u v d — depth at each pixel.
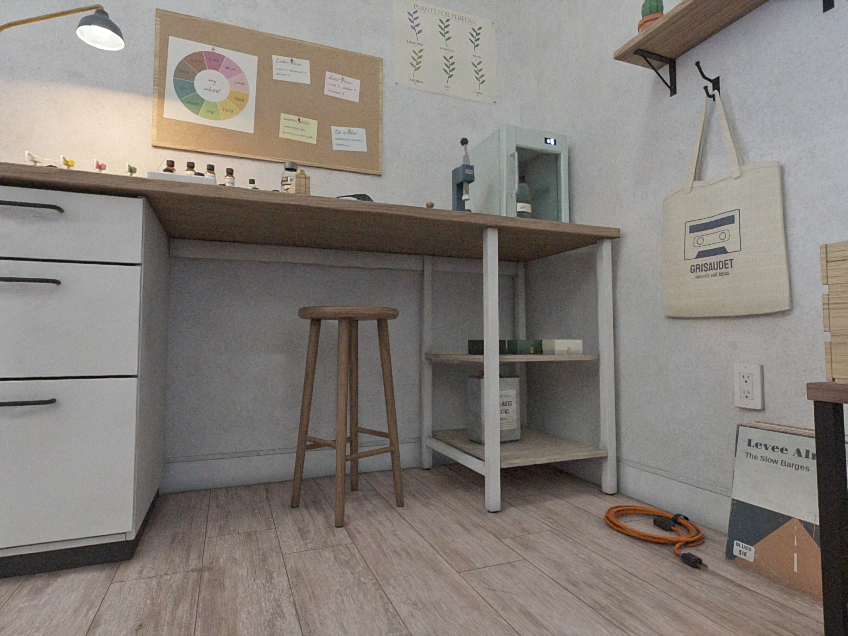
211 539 1.278
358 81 2.001
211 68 1.792
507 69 2.293
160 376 1.516
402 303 2.034
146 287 1.221
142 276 1.167
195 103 1.765
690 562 1.118
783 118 1.205
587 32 1.879
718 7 1.266
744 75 1.299
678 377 1.469
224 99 1.803
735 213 1.273
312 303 1.896
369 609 0.944
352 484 1.684
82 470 1.085
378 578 1.067
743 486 1.158
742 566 1.118
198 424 1.724
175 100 1.741
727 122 1.312
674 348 1.485
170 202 1.238
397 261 1.965
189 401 1.717
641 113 1.623
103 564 1.136
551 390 2.042
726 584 1.039
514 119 2.292
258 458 1.779
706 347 1.386
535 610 0.940
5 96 1.568
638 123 1.634
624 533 1.313
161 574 1.087
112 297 1.124
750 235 1.238
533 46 2.216
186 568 1.115
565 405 1.956
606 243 1.682
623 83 1.701
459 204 1.816
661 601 0.972
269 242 1.745
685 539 1.223
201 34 1.786
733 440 1.306
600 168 1.798
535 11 2.207
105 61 1.678
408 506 1.529
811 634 0.862
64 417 1.078
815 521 1.010
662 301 1.529
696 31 1.365
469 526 1.364
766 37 1.247
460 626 0.888
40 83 1.605
